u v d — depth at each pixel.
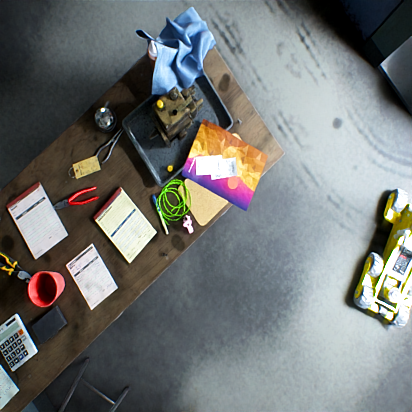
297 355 2.283
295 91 2.314
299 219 2.299
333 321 2.286
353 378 2.280
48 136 2.310
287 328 2.286
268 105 2.312
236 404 2.278
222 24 2.322
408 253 2.136
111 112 1.325
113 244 1.348
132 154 1.354
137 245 1.336
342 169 2.304
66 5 2.325
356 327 2.286
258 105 2.312
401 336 2.285
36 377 1.340
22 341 1.328
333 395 2.278
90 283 1.345
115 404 2.083
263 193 2.302
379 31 2.103
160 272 1.346
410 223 2.153
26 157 2.308
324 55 2.318
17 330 1.329
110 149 1.349
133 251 1.336
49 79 2.317
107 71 2.317
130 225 1.337
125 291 1.345
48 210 1.344
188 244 1.348
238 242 2.296
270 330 2.286
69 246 1.348
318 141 2.308
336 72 2.316
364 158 2.305
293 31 2.321
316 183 2.303
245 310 2.288
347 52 2.318
